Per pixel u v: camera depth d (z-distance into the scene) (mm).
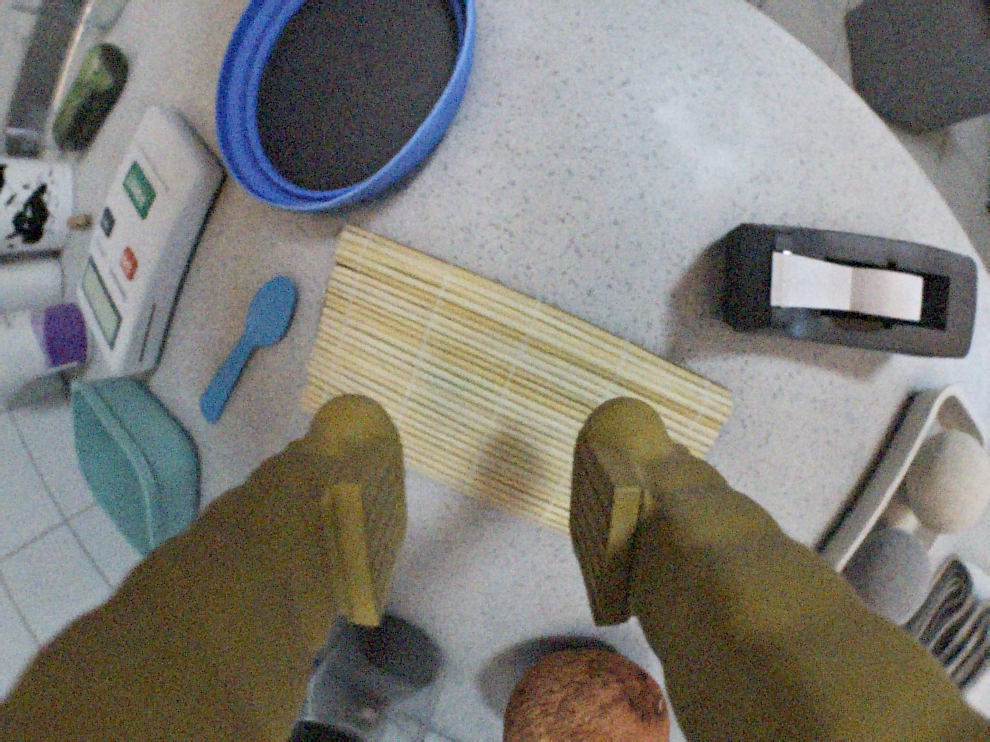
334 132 198
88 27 214
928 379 167
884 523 189
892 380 174
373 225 210
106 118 231
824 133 156
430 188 201
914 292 111
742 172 172
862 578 164
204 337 248
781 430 195
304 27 187
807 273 125
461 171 197
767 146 166
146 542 243
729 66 160
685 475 75
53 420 275
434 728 302
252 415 253
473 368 210
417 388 217
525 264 202
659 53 166
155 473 219
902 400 175
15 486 185
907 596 132
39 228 222
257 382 246
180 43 204
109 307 205
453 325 206
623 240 191
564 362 200
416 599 261
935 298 120
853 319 141
